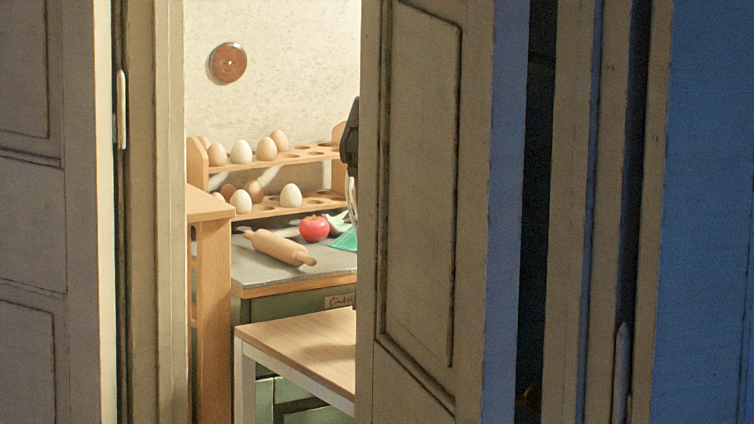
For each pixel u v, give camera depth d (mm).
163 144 3318
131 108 3285
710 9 1860
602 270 1999
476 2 2047
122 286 3378
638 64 1930
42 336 3425
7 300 3470
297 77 3947
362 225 2474
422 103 2244
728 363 1966
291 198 3862
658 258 1909
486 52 2029
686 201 1903
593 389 2036
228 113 3887
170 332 3408
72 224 3318
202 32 3817
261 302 3559
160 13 3260
